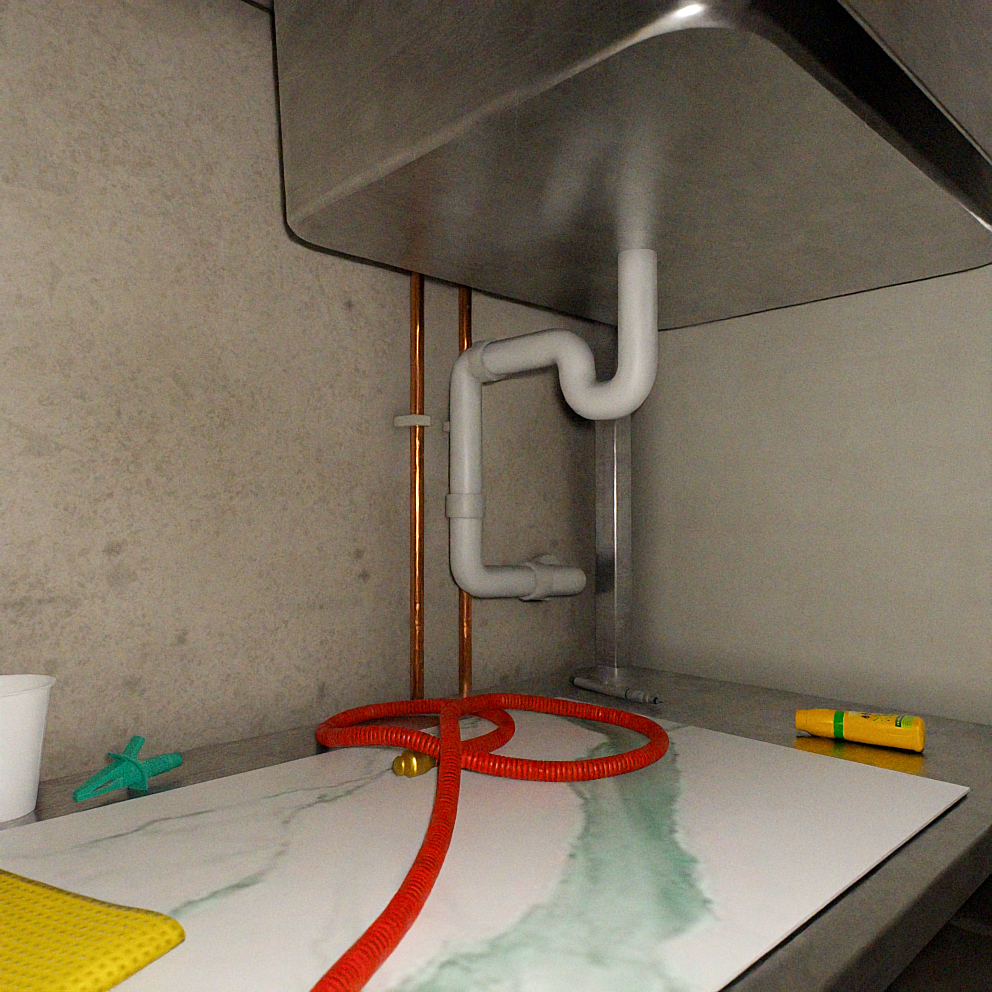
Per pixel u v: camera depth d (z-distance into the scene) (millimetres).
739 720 774
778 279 770
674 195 567
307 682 798
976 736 717
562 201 578
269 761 646
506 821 508
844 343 884
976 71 454
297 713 790
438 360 924
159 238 703
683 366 1036
